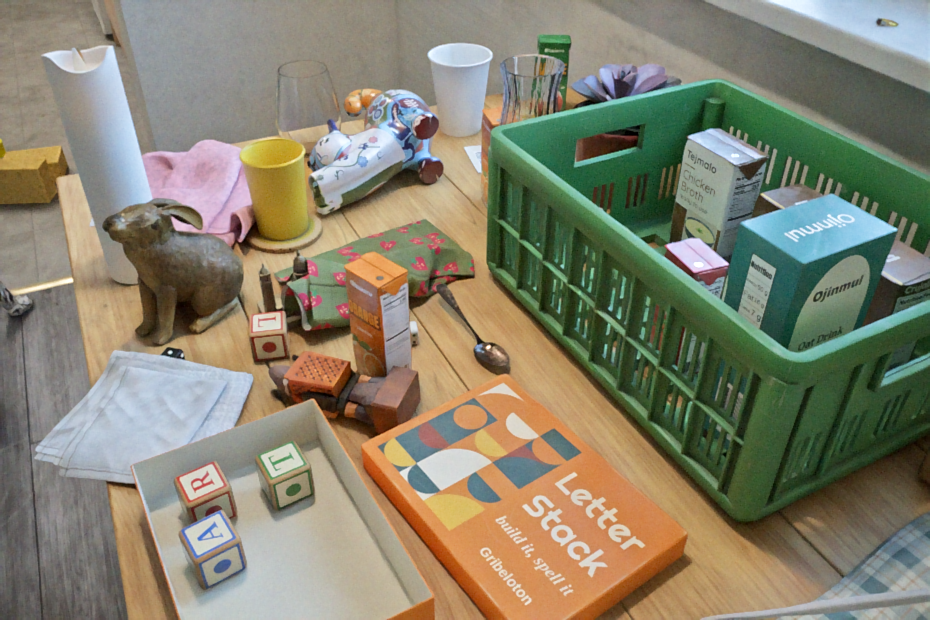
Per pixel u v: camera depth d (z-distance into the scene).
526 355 0.775
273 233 0.920
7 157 2.591
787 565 0.586
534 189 0.731
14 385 1.832
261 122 2.011
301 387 0.694
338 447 0.623
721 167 0.795
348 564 0.583
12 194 2.476
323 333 0.802
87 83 0.737
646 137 0.882
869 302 0.601
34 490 1.587
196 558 0.546
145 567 0.584
